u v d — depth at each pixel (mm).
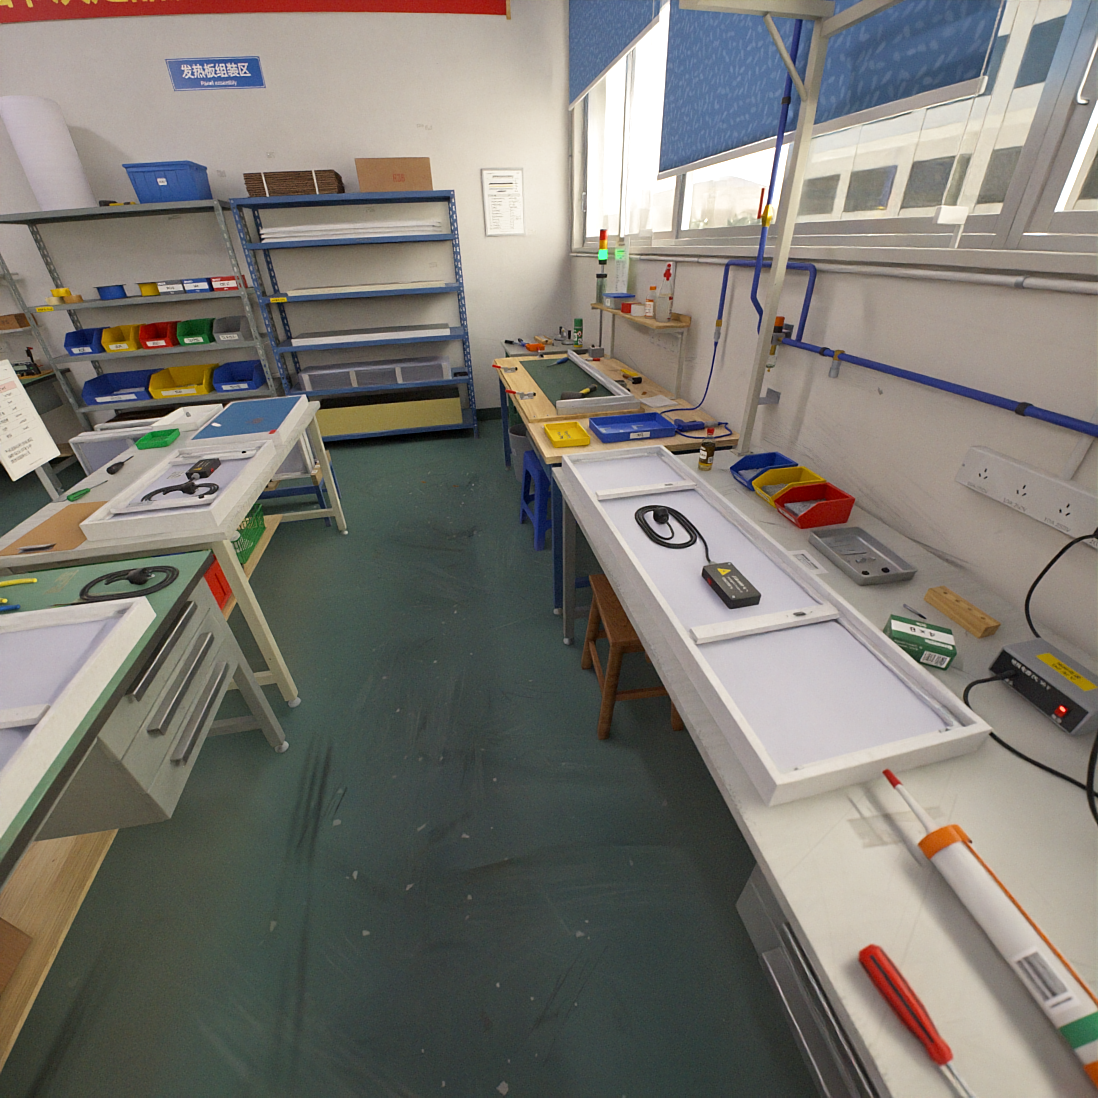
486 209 3726
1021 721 741
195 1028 1016
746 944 1131
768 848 602
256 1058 975
